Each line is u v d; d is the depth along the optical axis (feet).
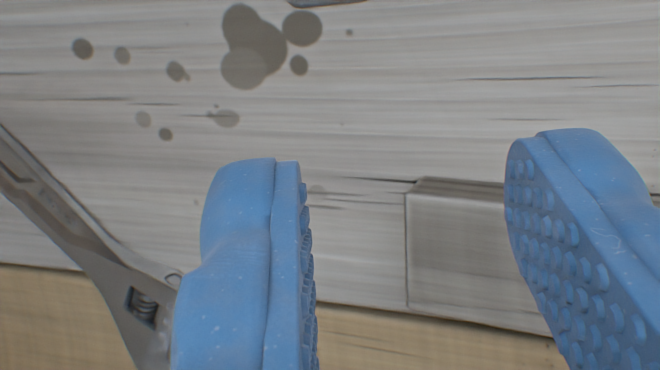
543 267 0.321
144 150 1.004
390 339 0.939
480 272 0.773
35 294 1.209
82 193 1.084
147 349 1.074
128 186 1.040
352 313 0.958
